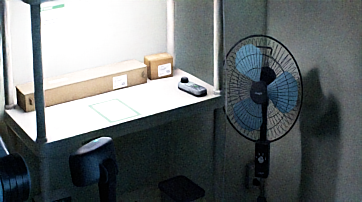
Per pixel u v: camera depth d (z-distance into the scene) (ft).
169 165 11.288
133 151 11.191
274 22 12.108
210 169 12.218
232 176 12.559
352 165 10.890
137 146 11.217
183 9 11.203
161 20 11.000
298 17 11.540
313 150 11.677
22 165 5.900
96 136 8.746
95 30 10.348
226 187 12.528
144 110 9.319
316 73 11.351
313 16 11.215
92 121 8.981
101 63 10.523
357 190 10.859
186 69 11.479
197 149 11.956
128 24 10.662
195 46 11.492
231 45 11.934
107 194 5.749
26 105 9.248
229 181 12.541
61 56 10.101
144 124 9.140
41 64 8.152
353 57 10.550
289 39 11.825
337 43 10.817
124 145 11.066
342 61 10.776
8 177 5.785
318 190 11.697
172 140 11.155
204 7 11.439
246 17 12.005
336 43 10.837
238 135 12.442
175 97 9.758
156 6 10.893
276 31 12.096
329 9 10.863
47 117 9.116
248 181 12.693
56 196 9.912
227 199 12.602
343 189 11.146
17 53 9.674
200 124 11.884
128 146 11.115
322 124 11.393
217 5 9.531
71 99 9.632
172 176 11.306
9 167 5.825
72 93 9.622
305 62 11.551
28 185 5.912
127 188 11.266
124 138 11.040
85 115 9.172
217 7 9.538
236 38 11.967
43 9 9.769
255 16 12.119
